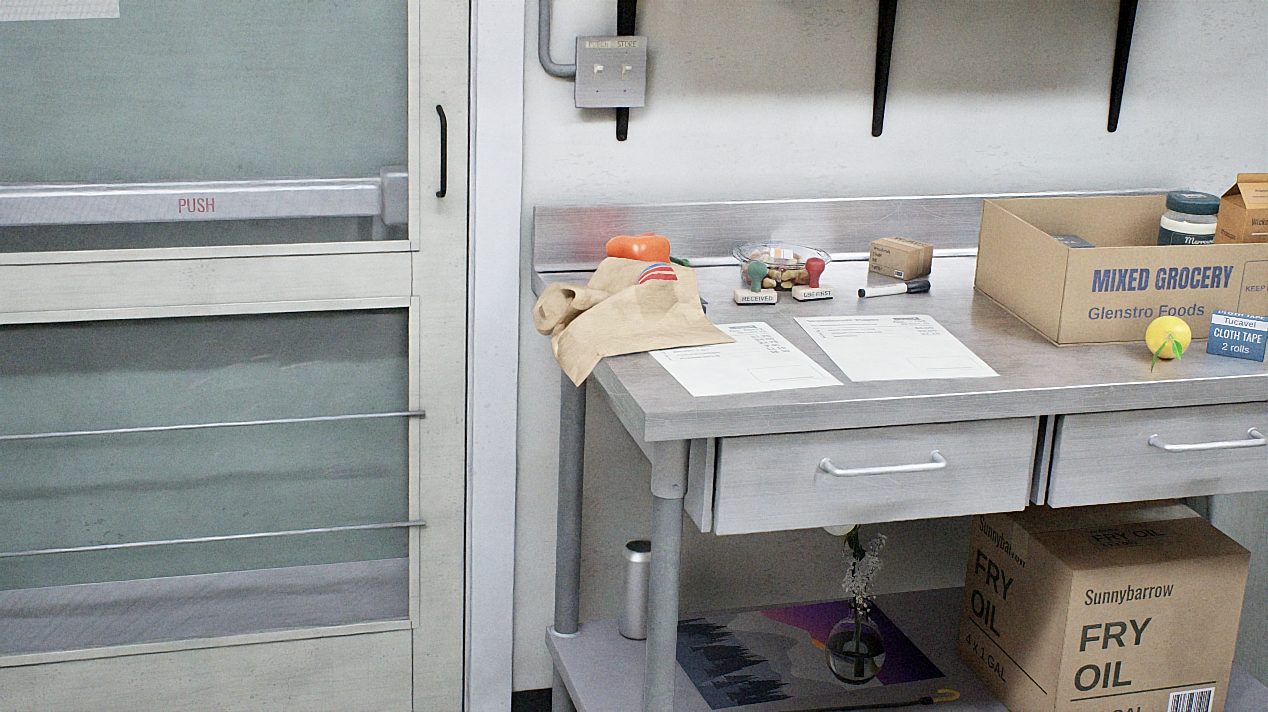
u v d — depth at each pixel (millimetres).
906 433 2324
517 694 3086
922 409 2305
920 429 2328
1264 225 2573
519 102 2724
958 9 2891
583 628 2985
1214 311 2508
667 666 2386
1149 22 2996
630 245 2672
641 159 2825
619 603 3086
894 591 3239
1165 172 3103
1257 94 3103
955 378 2370
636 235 2711
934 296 2740
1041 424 2417
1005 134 2991
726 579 3130
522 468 2947
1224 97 3086
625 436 2981
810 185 2922
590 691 2783
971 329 2584
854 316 2617
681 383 2300
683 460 2285
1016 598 2733
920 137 2949
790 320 2590
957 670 2898
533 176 2784
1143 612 2629
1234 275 2549
